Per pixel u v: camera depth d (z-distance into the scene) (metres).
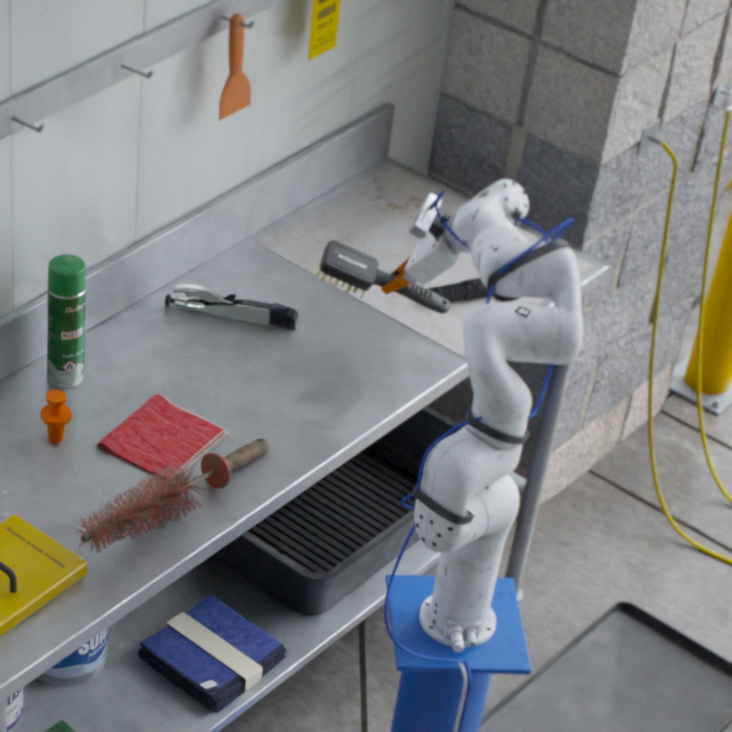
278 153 3.761
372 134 3.932
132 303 3.618
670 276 4.431
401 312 3.616
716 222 5.451
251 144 3.680
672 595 4.336
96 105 3.286
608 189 3.955
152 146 3.457
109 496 3.221
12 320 3.381
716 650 4.212
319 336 3.558
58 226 3.377
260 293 3.654
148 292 3.638
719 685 4.129
